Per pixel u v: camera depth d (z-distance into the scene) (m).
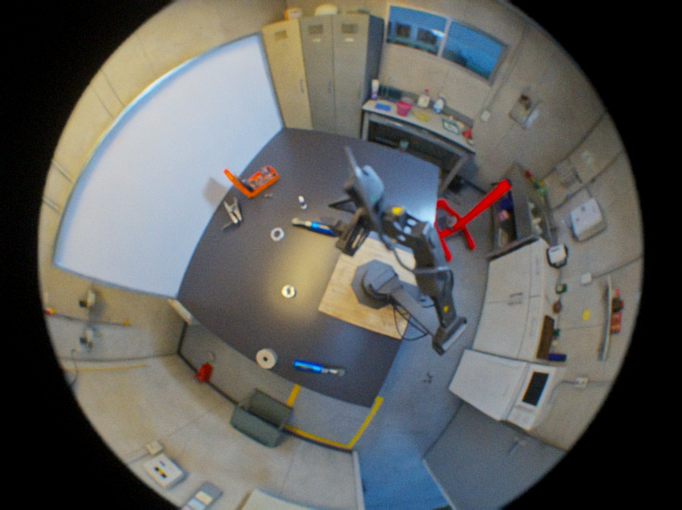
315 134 1.040
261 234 0.808
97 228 0.177
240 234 0.810
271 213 0.842
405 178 0.909
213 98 0.462
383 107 1.248
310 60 0.910
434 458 0.775
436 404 1.196
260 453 0.659
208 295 0.712
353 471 0.706
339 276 0.734
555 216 0.882
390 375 1.346
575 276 0.524
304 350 0.649
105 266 0.236
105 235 0.224
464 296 1.557
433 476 0.538
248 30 0.461
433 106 1.287
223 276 0.743
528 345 0.668
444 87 1.017
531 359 0.567
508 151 1.189
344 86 1.138
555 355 0.446
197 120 0.465
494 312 1.261
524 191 1.075
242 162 0.912
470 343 1.393
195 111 0.423
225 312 0.690
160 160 0.393
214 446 0.481
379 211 0.270
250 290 0.725
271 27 0.517
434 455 0.818
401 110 1.143
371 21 0.455
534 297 0.801
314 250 0.781
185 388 0.892
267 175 0.911
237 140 0.779
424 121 1.203
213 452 0.415
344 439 1.101
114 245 0.278
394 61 0.972
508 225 1.608
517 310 0.956
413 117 1.223
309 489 0.402
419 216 0.833
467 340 1.407
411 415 1.177
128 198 0.304
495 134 1.137
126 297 0.635
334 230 0.353
